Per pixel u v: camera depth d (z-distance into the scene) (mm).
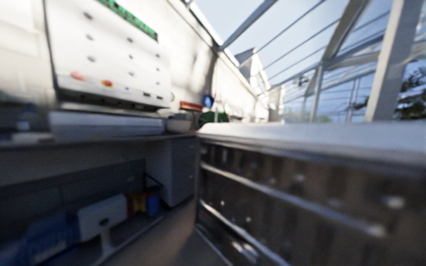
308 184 296
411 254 202
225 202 503
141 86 765
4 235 541
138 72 740
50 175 595
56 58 482
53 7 461
